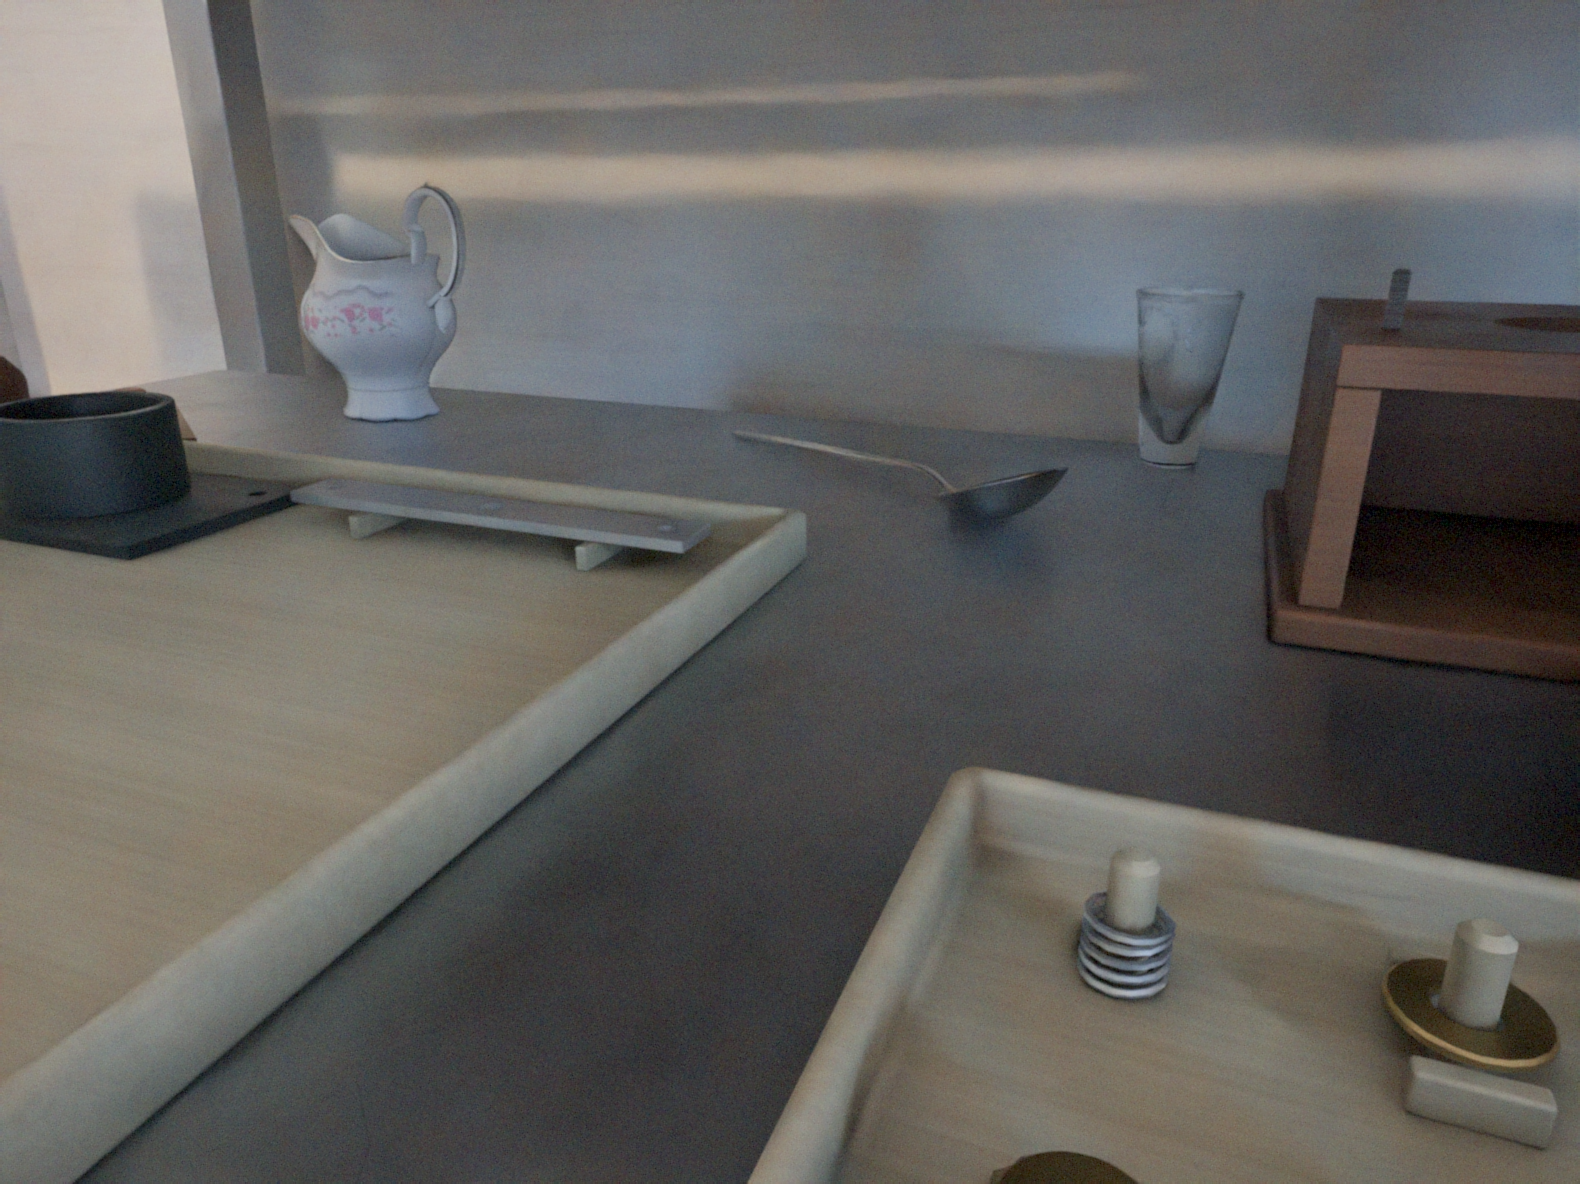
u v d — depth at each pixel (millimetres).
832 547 389
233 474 456
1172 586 352
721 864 208
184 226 810
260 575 345
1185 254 571
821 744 252
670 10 629
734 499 448
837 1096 134
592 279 701
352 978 178
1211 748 251
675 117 648
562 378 733
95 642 295
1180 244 570
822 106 614
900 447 537
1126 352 597
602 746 251
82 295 871
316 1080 158
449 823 205
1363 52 516
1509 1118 142
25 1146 135
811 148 624
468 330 748
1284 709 270
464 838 210
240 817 214
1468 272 529
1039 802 200
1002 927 183
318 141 744
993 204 598
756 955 184
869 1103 147
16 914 186
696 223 664
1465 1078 144
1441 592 318
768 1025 168
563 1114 152
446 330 576
